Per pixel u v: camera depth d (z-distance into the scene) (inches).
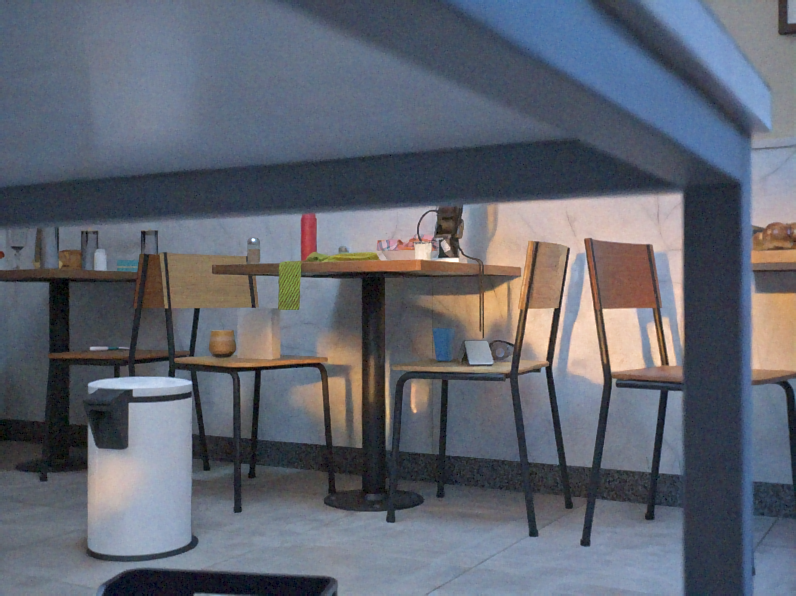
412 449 136.03
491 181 24.79
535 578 87.92
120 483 94.02
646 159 17.96
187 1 12.80
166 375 158.02
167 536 95.56
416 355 135.72
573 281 124.64
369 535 104.16
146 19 13.62
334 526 108.34
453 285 132.92
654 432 119.63
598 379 123.05
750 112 20.62
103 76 17.06
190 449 99.01
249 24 13.86
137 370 161.08
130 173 29.98
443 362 115.73
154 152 25.76
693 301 22.37
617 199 121.87
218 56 15.67
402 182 26.03
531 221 127.42
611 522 110.02
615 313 121.99
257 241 117.12
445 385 123.22
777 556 95.47
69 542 101.53
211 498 123.84
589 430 123.62
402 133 22.89
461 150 25.21
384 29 9.32
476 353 110.22
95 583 86.77
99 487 94.87
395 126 21.97
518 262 128.31
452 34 9.50
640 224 120.46
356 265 106.69
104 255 145.83
